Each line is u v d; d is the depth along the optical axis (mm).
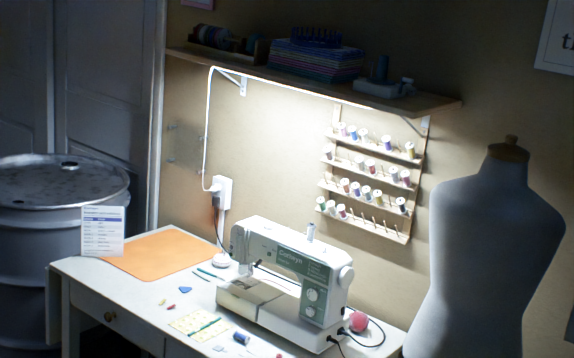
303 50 1959
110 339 2881
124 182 2788
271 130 2370
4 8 3238
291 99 2289
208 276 2380
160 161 2755
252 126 2419
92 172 2927
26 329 2638
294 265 1999
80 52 3028
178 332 2030
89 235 2383
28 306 2605
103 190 2747
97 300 2265
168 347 2093
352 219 2207
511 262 1577
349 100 1818
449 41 1912
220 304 2176
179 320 2091
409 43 1987
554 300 1881
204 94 2529
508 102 1846
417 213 2086
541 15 1748
